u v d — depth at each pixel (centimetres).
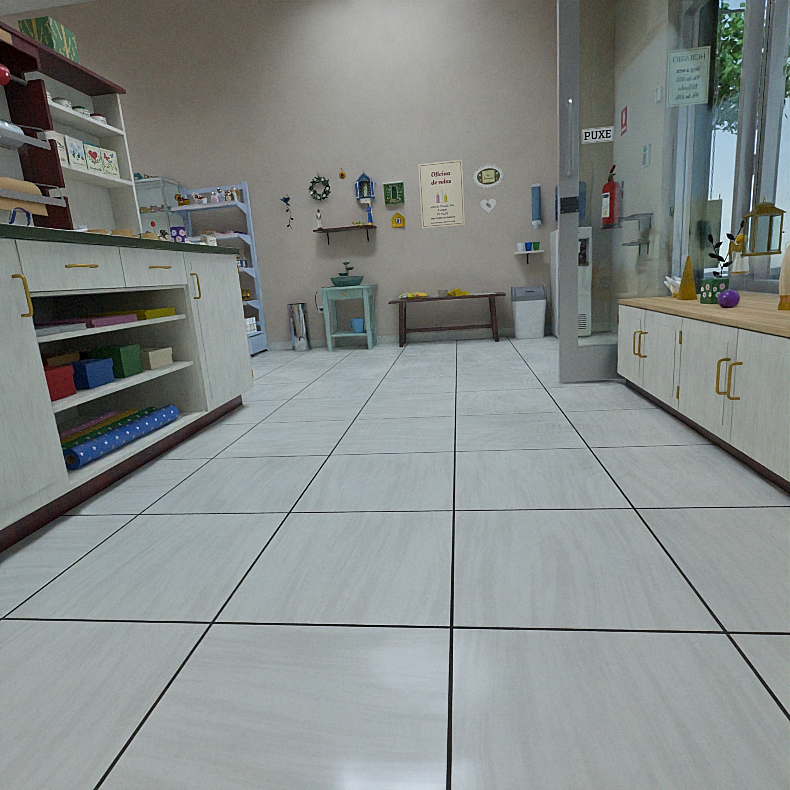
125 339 242.0
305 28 471.6
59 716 84.9
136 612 111.2
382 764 72.2
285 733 78.4
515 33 451.6
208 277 251.6
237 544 137.3
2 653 101.4
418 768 71.2
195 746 77.4
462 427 225.1
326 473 183.4
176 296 234.0
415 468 181.7
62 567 132.4
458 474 173.3
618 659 87.9
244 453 212.4
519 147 471.8
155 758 75.9
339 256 514.7
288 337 540.4
